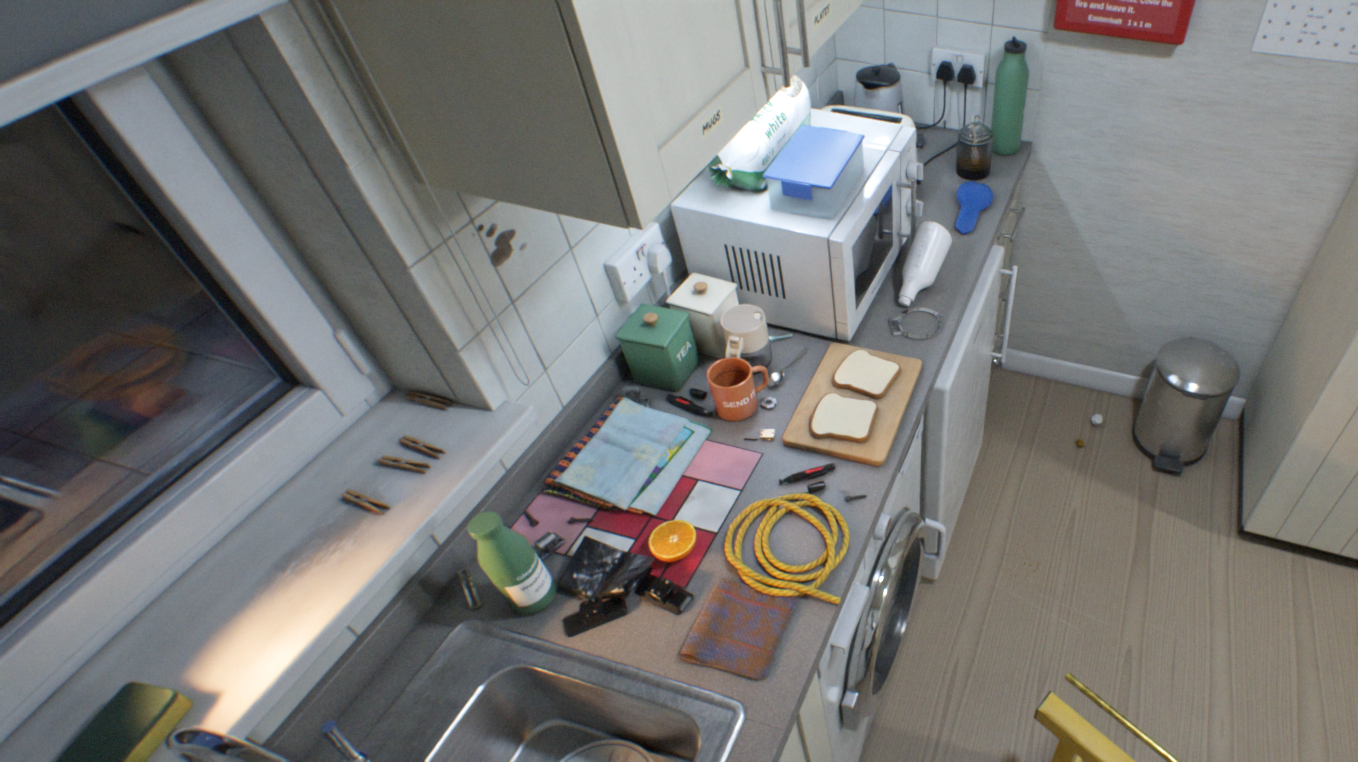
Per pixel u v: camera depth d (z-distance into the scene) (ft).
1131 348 8.739
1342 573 7.615
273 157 3.135
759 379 5.073
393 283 3.519
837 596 3.995
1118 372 9.030
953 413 5.836
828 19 4.471
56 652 2.942
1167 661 6.929
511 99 2.889
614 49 2.778
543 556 4.096
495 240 3.827
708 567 4.095
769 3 3.773
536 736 4.002
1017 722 6.517
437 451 3.871
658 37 3.045
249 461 3.463
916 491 5.987
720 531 4.251
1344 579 7.570
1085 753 5.294
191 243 3.144
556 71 2.742
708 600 3.927
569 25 2.608
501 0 2.612
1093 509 8.041
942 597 7.288
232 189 3.228
